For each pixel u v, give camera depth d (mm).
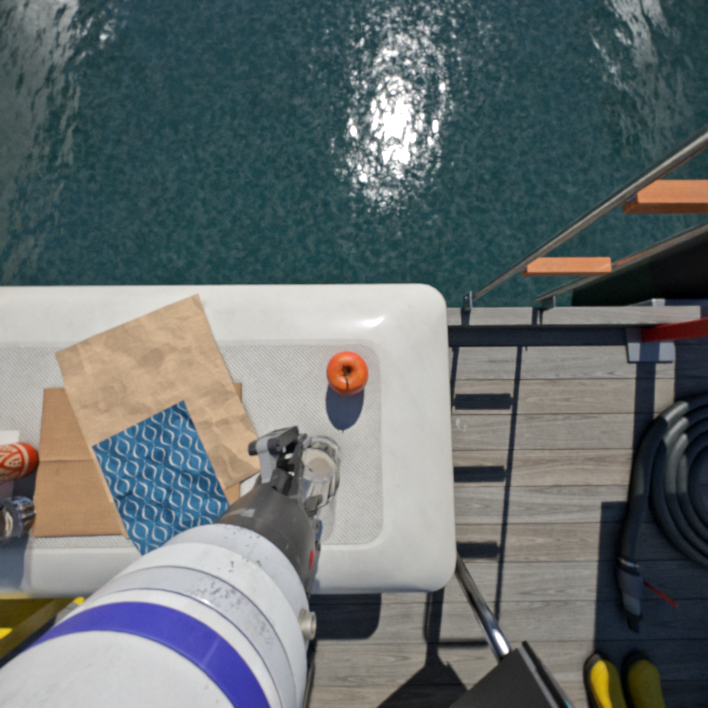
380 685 873
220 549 97
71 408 335
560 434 949
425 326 370
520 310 918
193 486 325
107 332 349
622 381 968
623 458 943
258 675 72
